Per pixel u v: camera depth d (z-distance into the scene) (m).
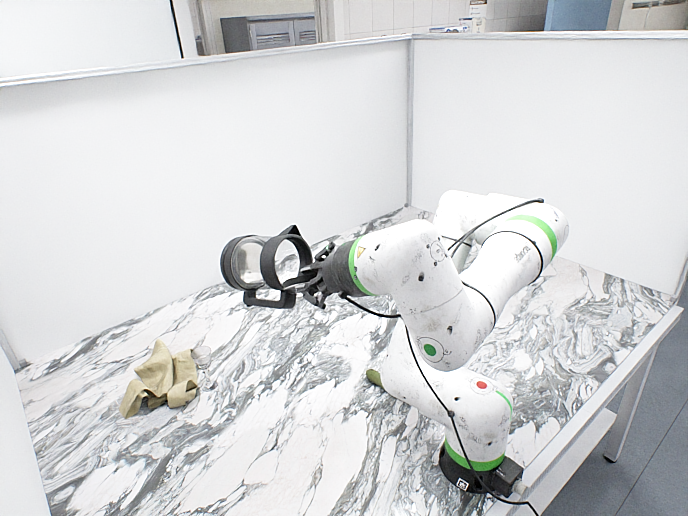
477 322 0.666
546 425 1.158
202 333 1.582
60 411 1.296
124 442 1.187
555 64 1.658
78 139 1.382
